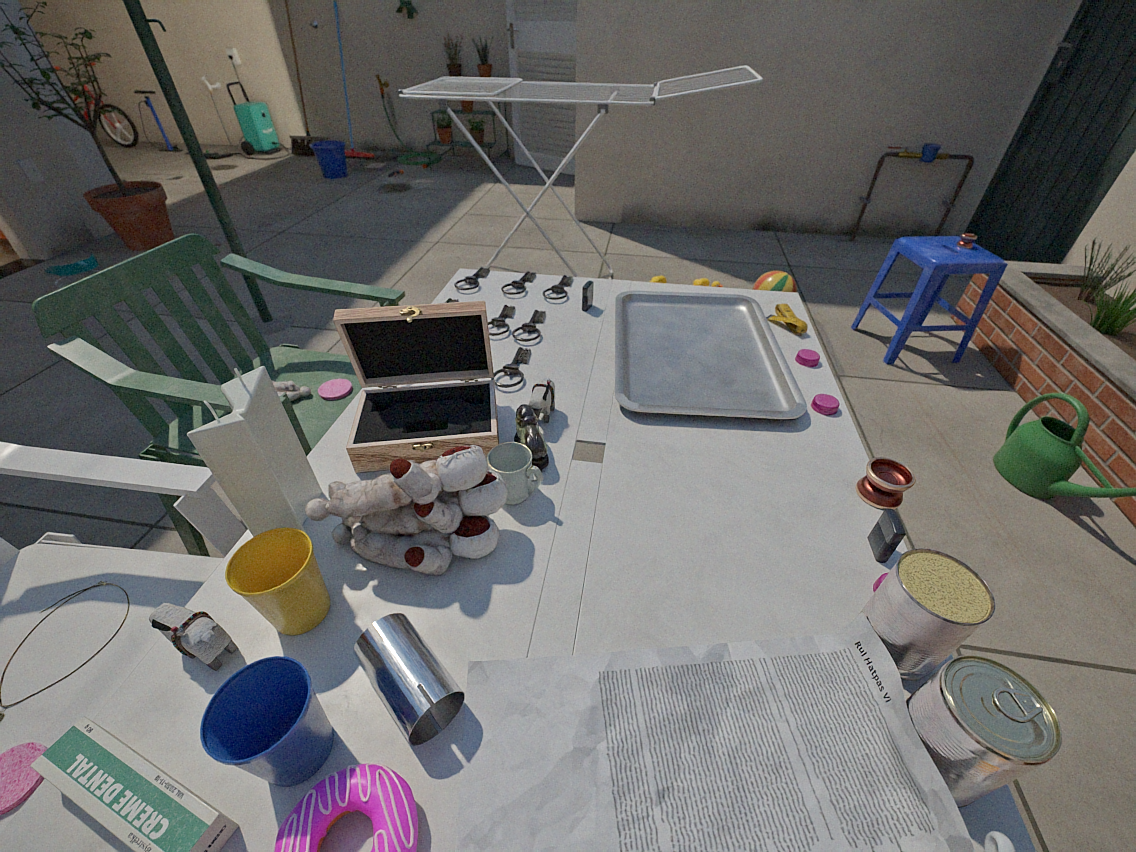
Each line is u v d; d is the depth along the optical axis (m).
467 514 0.571
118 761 0.398
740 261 3.075
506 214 3.744
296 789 0.414
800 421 0.783
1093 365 1.709
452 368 0.772
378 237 3.369
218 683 0.479
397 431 0.690
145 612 0.812
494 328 1.003
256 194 4.113
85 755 0.401
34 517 1.531
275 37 4.794
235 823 0.391
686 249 3.223
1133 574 1.391
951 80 2.816
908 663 0.464
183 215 3.702
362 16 4.576
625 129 3.227
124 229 3.055
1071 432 1.565
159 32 4.928
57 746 0.406
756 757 0.433
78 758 0.400
